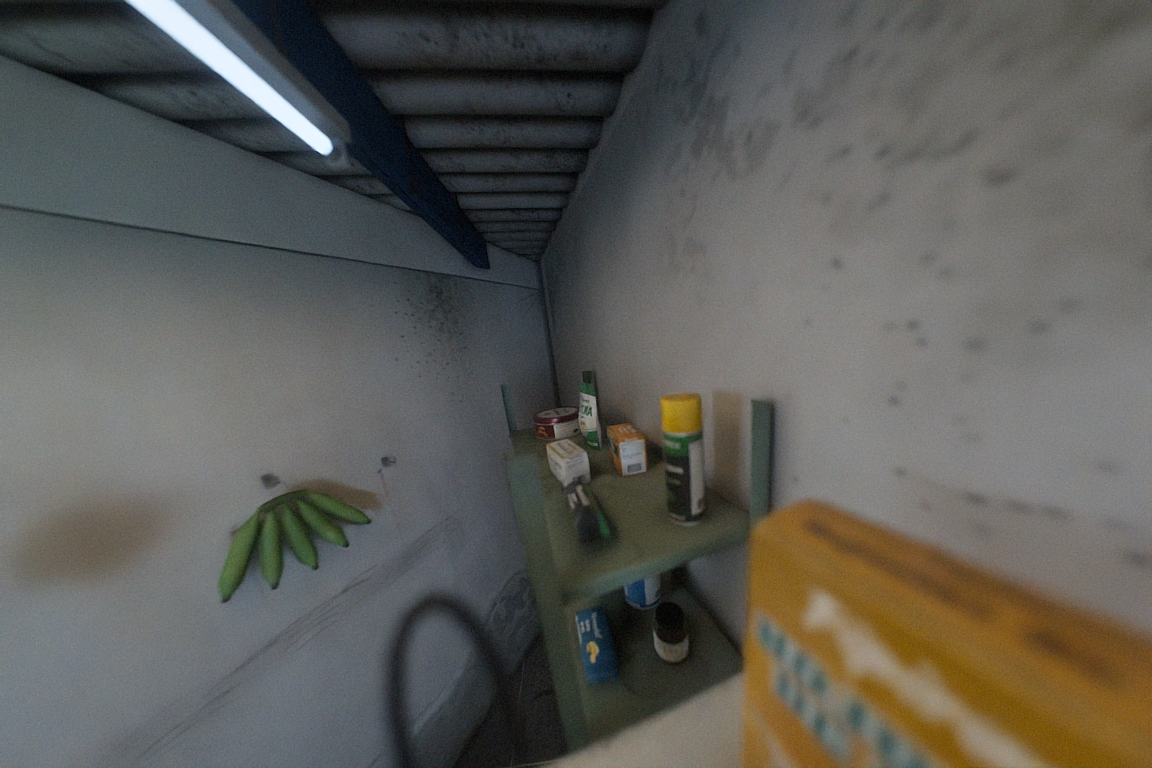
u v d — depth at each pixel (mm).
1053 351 191
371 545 1053
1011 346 209
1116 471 176
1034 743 81
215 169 707
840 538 152
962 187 216
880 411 299
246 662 754
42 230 515
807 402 377
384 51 525
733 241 441
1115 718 72
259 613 782
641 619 678
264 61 357
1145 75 146
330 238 937
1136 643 87
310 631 882
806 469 395
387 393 1117
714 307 509
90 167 554
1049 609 101
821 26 278
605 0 460
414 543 1203
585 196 979
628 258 775
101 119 563
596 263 1000
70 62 498
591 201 938
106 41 475
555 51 541
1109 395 174
